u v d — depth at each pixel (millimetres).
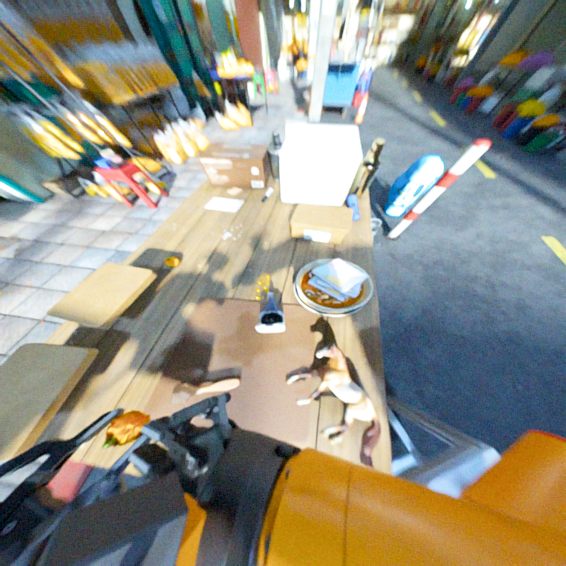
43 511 137
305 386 359
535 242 1639
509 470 132
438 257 1530
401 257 1530
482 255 1544
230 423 150
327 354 353
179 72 3185
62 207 1958
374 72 8022
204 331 424
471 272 1436
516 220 1827
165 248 590
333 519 79
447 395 954
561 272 1437
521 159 2681
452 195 2100
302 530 78
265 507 90
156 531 70
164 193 2028
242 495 95
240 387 358
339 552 70
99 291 397
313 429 324
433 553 65
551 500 110
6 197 1984
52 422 329
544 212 1907
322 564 69
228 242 607
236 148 732
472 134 3315
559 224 1790
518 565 61
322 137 621
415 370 1024
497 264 1485
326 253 577
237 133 3346
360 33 2857
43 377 299
